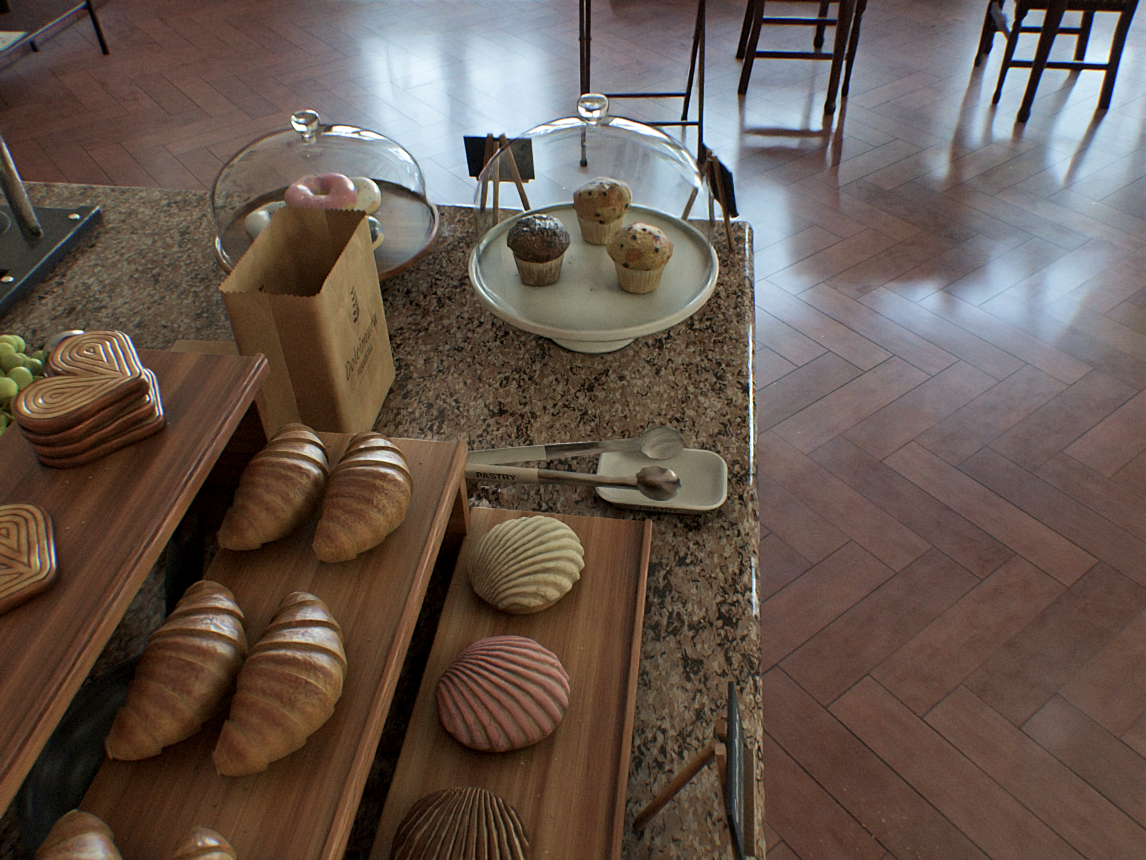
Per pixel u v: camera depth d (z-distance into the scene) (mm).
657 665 795
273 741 578
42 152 3651
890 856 1591
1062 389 2509
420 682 785
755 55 3895
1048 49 3557
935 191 3339
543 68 4240
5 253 1276
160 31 4656
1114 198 3287
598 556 839
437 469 809
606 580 819
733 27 4611
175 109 3944
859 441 2365
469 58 4341
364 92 4058
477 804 625
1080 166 3470
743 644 810
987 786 1682
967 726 1771
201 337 1154
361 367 974
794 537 2128
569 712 723
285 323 866
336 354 898
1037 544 2105
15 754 520
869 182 3395
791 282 2911
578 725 714
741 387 1071
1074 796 1666
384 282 1242
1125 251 3025
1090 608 1972
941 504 2200
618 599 803
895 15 4716
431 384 1081
